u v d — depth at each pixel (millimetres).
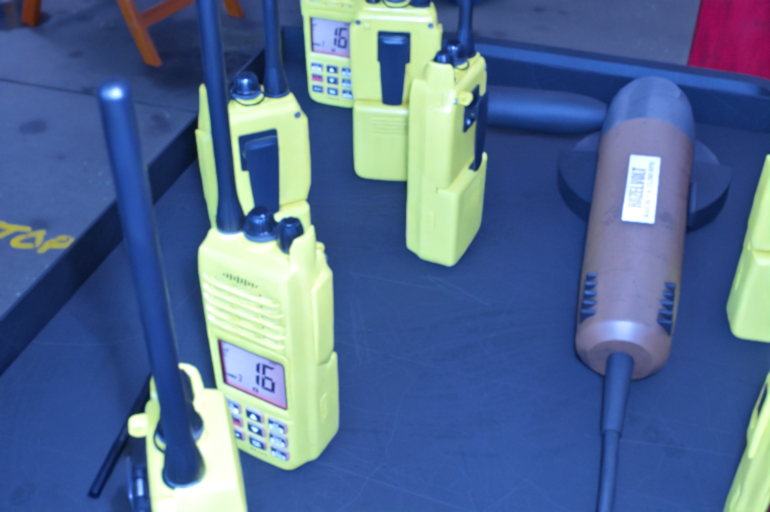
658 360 514
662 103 625
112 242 642
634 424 522
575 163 687
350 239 656
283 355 438
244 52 2865
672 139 605
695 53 1938
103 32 2977
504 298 607
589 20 3087
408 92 672
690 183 604
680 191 582
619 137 613
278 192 554
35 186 2271
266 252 421
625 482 489
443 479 490
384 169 706
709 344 574
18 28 2999
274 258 418
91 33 2970
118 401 531
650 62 855
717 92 774
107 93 228
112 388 539
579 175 678
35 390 537
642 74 854
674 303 530
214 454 329
